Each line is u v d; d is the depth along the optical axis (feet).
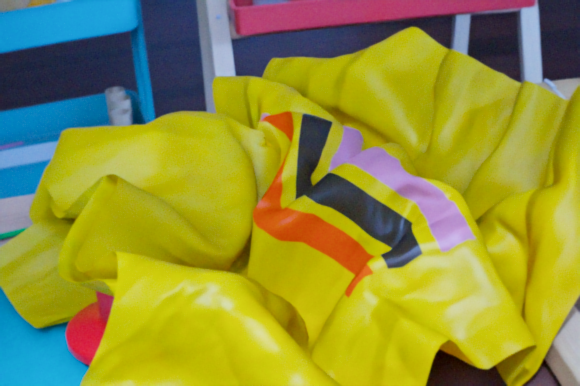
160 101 8.719
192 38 10.215
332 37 9.950
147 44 10.150
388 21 6.020
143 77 6.608
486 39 9.650
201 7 7.093
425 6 5.678
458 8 5.713
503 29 9.896
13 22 5.913
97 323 1.312
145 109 7.125
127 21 6.116
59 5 5.948
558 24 9.965
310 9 5.586
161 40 10.231
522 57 6.196
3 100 9.041
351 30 10.112
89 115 7.371
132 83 9.169
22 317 1.416
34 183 6.406
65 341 1.357
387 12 5.661
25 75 9.603
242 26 5.571
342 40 9.850
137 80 7.021
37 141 7.263
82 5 5.989
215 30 5.886
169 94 8.853
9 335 1.376
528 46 6.166
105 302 1.288
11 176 6.340
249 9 5.522
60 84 9.295
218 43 5.907
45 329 1.385
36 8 5.903
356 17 5.648
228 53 5.930
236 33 5.613
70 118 7.340
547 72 8.783
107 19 6.071
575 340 1.201
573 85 1.655
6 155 7.018
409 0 5.648
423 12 5.693
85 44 10.312
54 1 6.608
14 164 6.871
